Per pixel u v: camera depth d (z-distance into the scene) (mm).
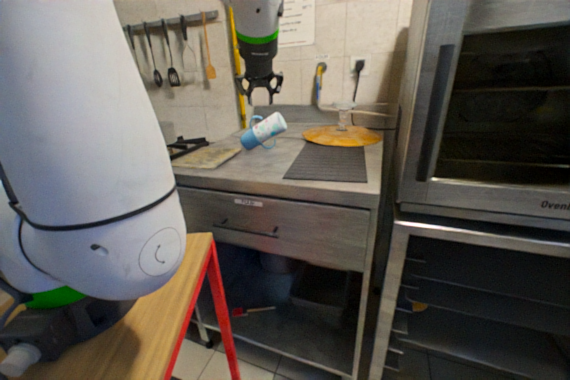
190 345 1212
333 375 1055
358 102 1182
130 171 206
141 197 218
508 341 842
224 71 1361
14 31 155
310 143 953
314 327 1050
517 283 702
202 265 522
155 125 234
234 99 1407
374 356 859
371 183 599
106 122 188
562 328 676
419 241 749
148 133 220
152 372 325
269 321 1088
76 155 182
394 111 1142
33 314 334
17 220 248
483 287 696
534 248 536
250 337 1027
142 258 231
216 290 660
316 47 1152
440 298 785
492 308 743
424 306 944
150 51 1477
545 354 799
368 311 1323
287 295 1209
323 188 594
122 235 214
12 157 178
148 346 357
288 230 684
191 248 559
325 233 644
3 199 267
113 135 193
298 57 1197
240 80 702
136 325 389
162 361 337
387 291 730
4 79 161
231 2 516
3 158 183
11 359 299
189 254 540
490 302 762
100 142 188
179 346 389
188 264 511
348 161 741
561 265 752
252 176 687
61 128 174
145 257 233
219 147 994
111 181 198
